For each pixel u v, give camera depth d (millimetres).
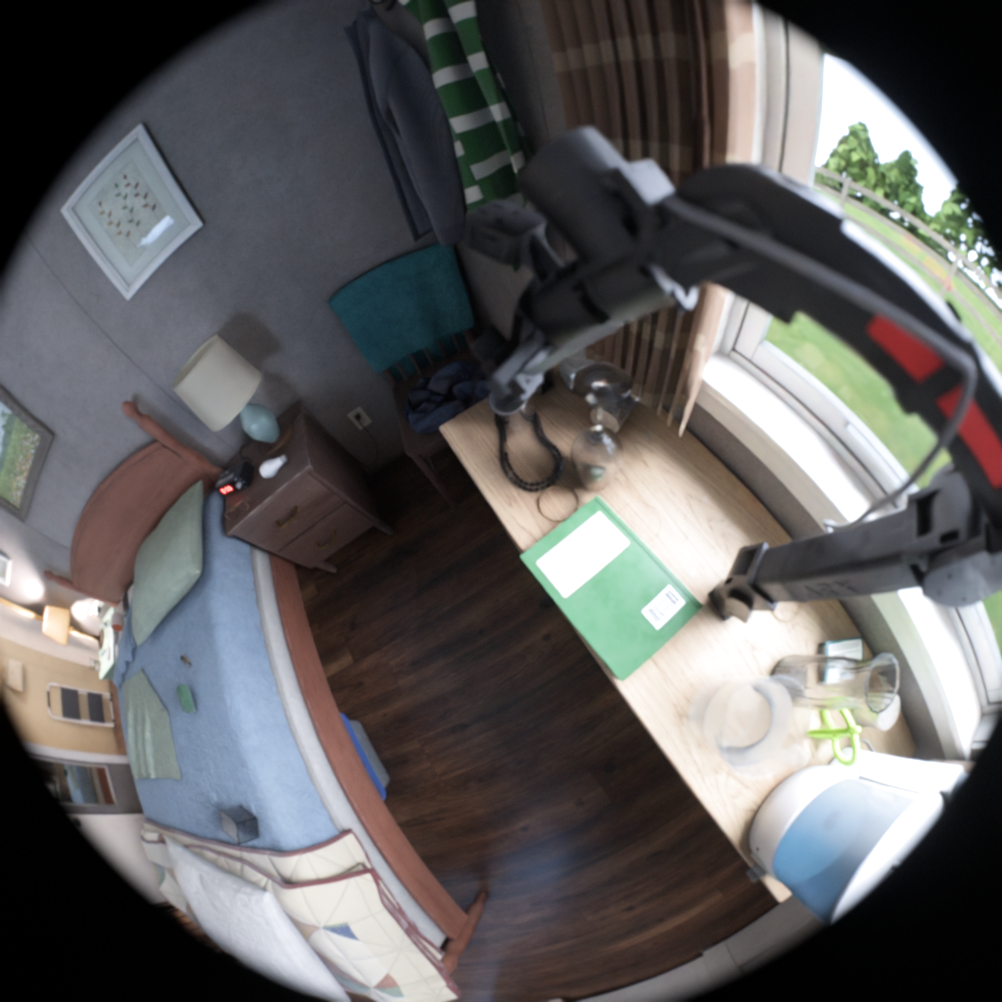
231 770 441
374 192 673
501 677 1029
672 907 369
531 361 229
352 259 814
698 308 283
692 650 373
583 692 946
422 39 212
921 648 145
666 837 583
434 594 1231
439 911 385
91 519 608
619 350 468
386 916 262
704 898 351
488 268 861
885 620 234
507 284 833
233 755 466
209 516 902
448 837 724
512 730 925
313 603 1313
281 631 921
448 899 452
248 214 508
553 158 103
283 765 524
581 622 402
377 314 939
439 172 525
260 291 709
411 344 1082
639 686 369
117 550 775
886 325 56
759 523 430
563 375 620
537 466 572
